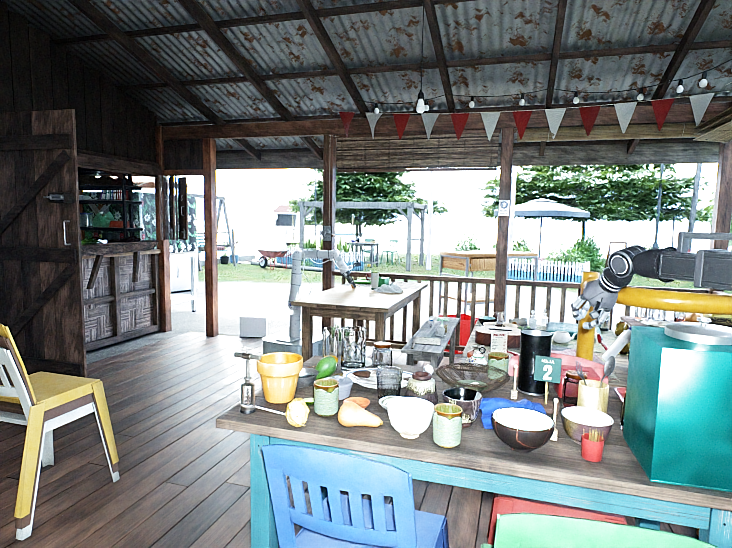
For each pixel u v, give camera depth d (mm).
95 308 4772
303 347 3462
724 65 3636
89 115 4527
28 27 3934
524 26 3448
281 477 1150
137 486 2359
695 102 3835
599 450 1147
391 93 4501
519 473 1127
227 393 3649
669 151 4779
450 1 3216
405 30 3629
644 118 3990
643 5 3163
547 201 14019
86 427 3009
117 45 4202
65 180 3351
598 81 3994
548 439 1161
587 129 4059
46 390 2189
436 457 1182
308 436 1278
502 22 3429
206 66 4363
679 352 1026
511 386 1681
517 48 3699
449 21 3475
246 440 2879
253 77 4248
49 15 3878
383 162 4675
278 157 5995
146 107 5205
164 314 5561
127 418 3157
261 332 5412
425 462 1250
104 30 3765
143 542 1951
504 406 1416
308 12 3331
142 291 5306
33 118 3377
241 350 4865
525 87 4184
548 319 4391
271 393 1468
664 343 1068
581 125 4133
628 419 1248
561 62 3810
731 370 1007
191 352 4753
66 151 3323
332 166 4798
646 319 3083
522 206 14013
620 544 823
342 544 1323
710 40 3408
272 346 4019
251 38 3912
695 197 14672
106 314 4905
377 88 4439
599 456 1151
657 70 3769
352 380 1643
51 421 2092
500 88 4250
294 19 3553
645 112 3984
